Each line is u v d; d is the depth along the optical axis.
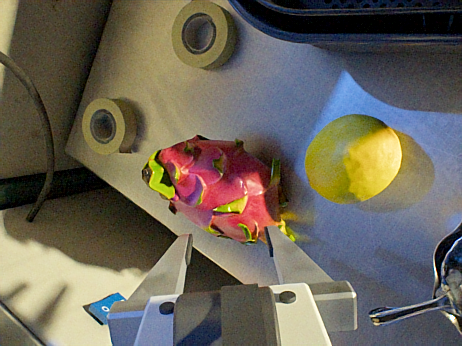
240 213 0.304
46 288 0.366
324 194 0.299
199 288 0.462
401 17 0.222
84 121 0.427
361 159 0.271
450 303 0.275
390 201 0.323
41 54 0.397
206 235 0.401
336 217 0.343
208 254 0.402
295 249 0.218
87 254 0.432
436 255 0.280
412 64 0.304
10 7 0.347
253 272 0.383
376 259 0.333
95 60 0.436
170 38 0.392
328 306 0.167
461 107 0.294
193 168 0.299
